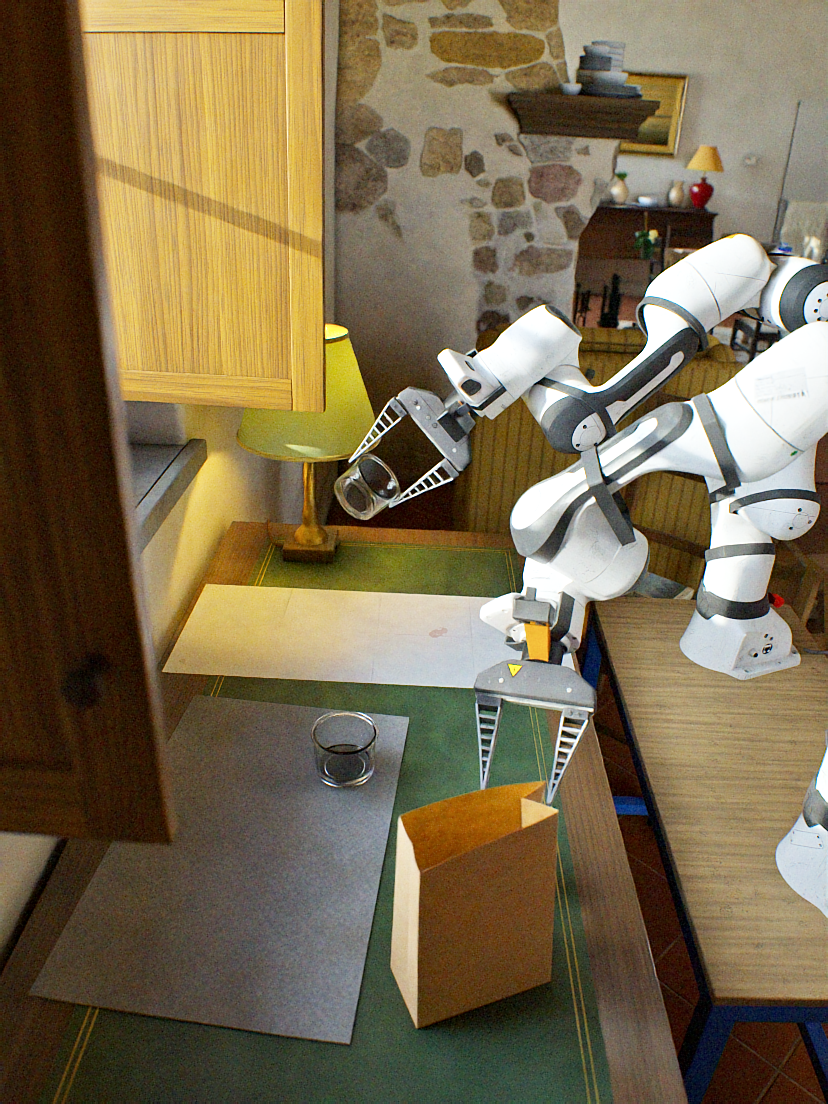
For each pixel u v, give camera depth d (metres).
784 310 1.170
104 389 0.369
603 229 8.454
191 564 1.534
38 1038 0.752
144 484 1.288
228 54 1.061
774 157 8.509
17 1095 0.703
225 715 1.194
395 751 1.140
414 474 4.004
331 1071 0.741
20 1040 0.749
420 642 1.389
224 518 1.779
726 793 1.202
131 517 0.407
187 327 1.238
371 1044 0.766
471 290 3.595
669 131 8.408
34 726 0.468
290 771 1.095
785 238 8.716
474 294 3.603
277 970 0.830
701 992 0.950
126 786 0.480
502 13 3.221
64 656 0.438
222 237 1.172
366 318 3.665
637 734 1.318
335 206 3.447
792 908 1.017
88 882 0.920
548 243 3.495
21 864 0.886
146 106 1.100
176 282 1.208
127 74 1.083
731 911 1.012
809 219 8.626
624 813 1.953
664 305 1.171
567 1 7.917
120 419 0.385
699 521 2.419
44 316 0.354
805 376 0.802
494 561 1.661
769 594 1.489
